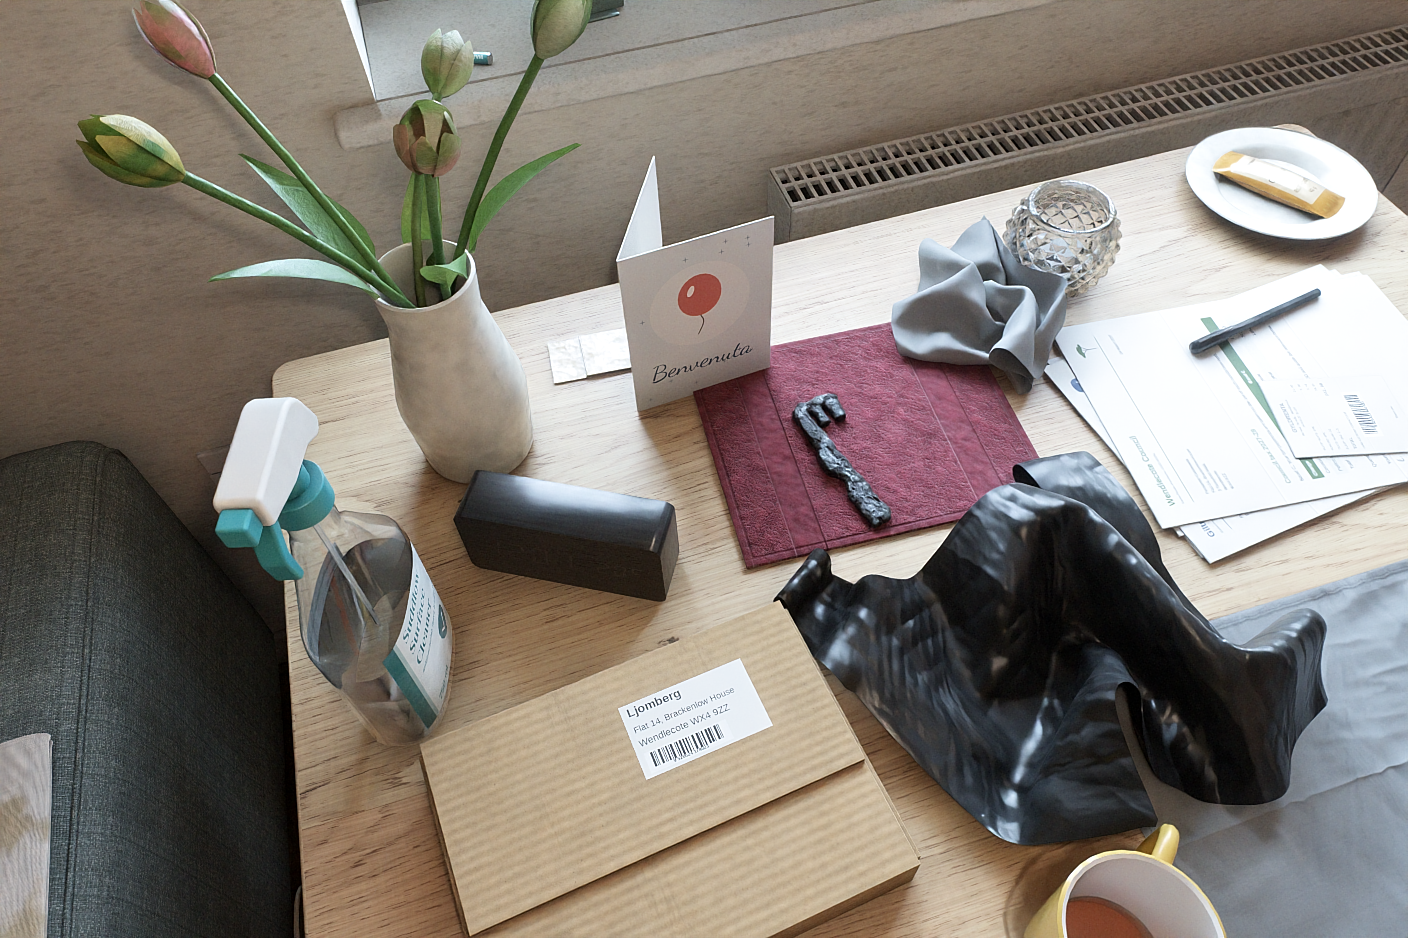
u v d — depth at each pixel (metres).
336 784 0.646
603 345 0.866
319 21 0.815
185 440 1.124
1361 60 1.108
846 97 1.030
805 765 0.601
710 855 0.575
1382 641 0.677
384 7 0.976
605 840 0.579
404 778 0.647
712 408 0.819
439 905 0.599
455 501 0.777
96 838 0.797
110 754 0.846
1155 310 0.871
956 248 0.906
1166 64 1.126
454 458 0.748
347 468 0.800
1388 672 0.664
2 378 0.989
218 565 1.310
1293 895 0.585
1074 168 1.069
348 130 0.860
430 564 0.743
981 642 0.663
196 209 0.911
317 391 0.851
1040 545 0.664
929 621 0.681
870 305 0.888
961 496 0.757
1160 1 1.055
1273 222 0.912
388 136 0.874
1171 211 0.948
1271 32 1.136
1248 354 0.828
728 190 1.078
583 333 0.881
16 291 0.921
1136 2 1.047
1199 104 1.073
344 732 0.667
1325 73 1.107
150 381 1.046
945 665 0.666
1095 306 0.877
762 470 0.779
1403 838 0.601
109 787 0.830
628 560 0.678
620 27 0.938
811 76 0.997
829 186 1.025
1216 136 0.985
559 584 0.729
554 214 1.034
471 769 0.607
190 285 0.971
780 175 1.032
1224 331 0.828
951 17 0.952
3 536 0.938
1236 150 0.978
